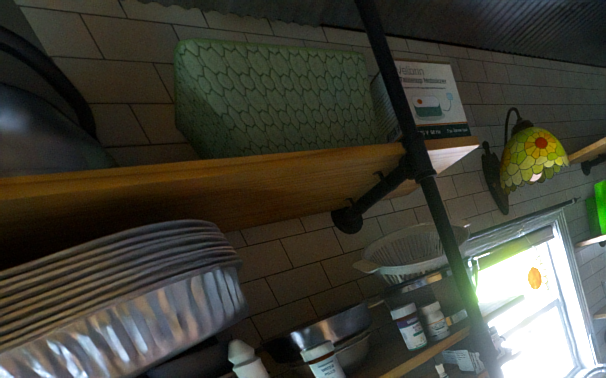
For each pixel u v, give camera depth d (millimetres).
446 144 666
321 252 796
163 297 384
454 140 680
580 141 1548
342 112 574
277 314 734
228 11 674
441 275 689
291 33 758
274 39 735
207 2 637
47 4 529
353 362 649
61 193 344
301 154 492
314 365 517
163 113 616
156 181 390
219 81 460
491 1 933
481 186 1138
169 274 377
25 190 328
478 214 1128
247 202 555
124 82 584
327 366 520
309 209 726
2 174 347
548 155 945
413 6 836
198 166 415
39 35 523
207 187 450
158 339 387
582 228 1553
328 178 585
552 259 1493
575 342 1603
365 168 605
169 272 377
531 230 1309
